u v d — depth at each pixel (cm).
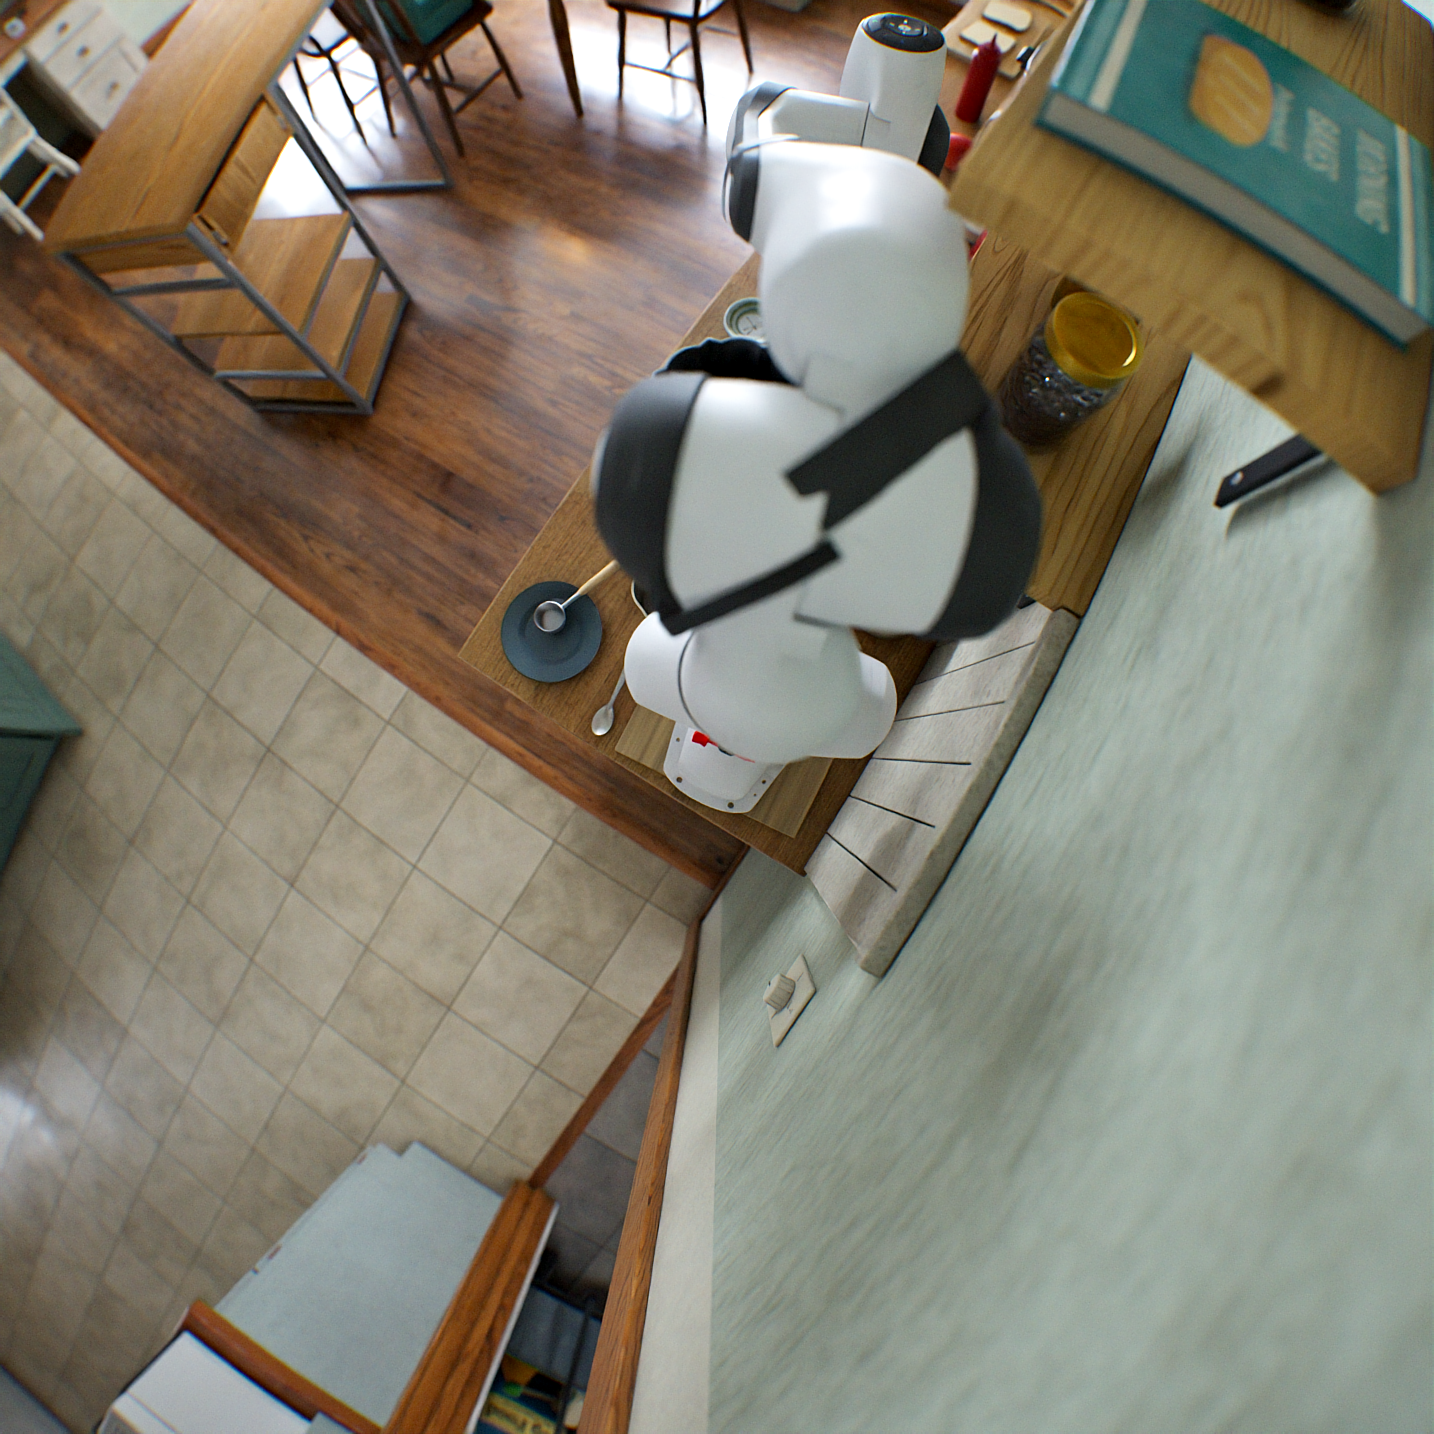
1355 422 21.2
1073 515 53.3
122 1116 164.9
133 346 215.0
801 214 28.5
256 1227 159.3
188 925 177.8
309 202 224.2
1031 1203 20.0
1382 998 13.0
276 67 120.5
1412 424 21.2
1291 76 22.3
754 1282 32.1
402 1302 110.7
